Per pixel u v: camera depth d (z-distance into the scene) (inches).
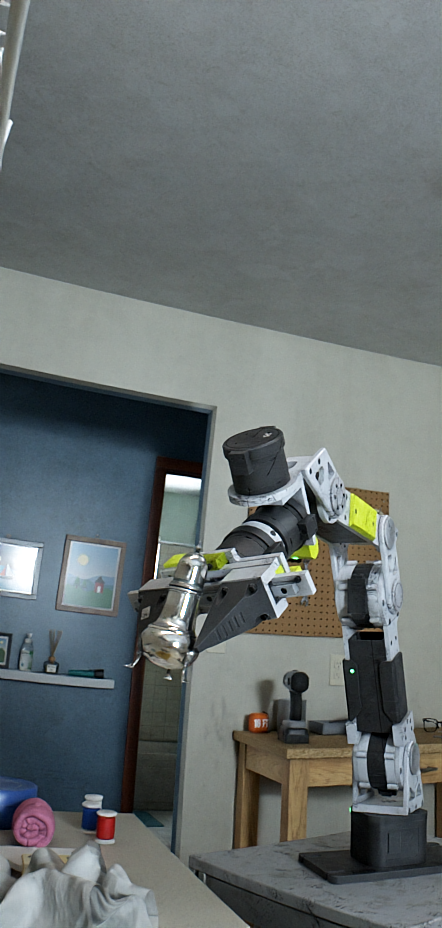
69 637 126.52
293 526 28.79
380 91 73.41
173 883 28.91
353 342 128.75
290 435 117.95
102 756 119.22
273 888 29.36
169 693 219.44
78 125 78.28
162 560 238.37
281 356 123.54
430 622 114.32
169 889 28.03
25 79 71.81
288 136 79.81
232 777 90.26
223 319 121.44
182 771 88.68
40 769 113.31
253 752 88.00
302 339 126.88
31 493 135.09
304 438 118.86
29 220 95.49
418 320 120.36
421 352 132.24
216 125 78.28
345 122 77.66
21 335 104.37
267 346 123.12
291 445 117.25
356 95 73.98
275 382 120.89
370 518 35.88
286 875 31.31
